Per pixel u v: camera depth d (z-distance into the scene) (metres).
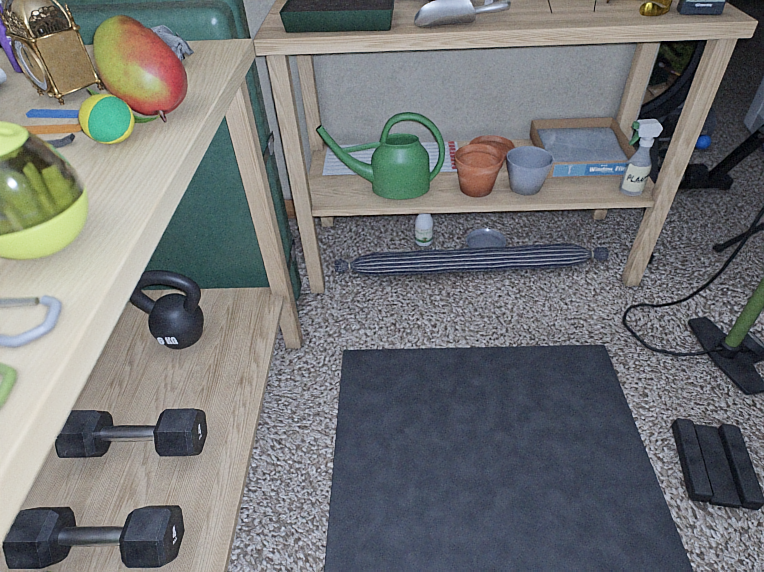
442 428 1.321
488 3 1.228
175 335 1.208
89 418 1.022
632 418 1.323
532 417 1.335
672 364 1.448
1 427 0.383
